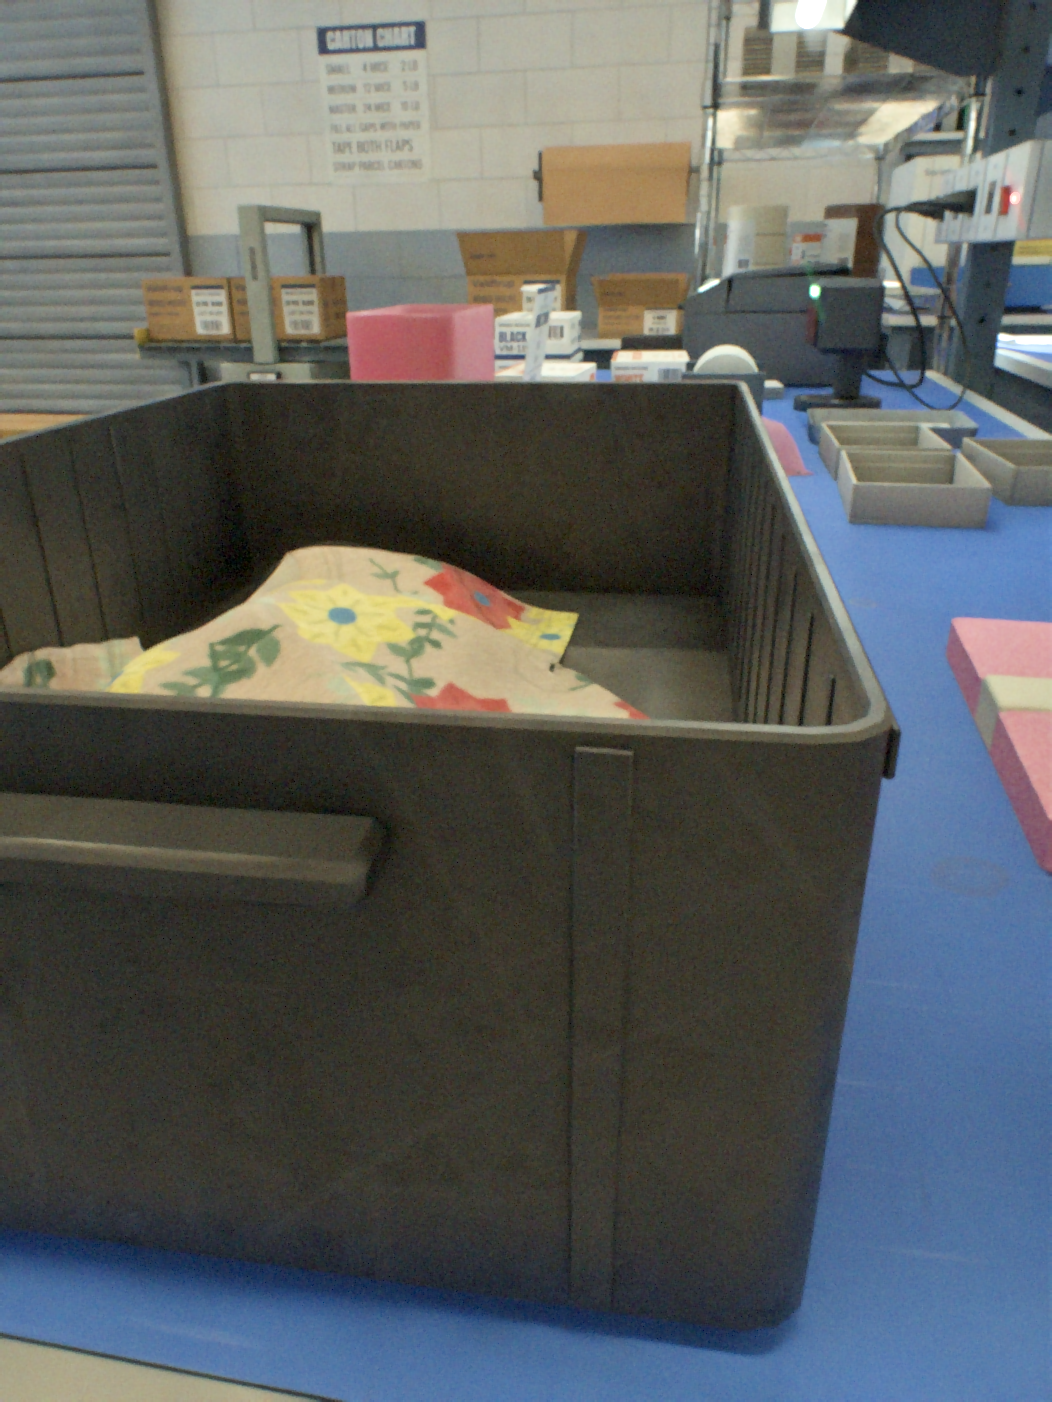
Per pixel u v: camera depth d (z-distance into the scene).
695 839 0.139
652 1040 0.155
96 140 4.732
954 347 1.595
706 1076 0.156
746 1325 0.178
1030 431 1.125
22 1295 0.195
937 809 0.360
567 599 0.550
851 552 0.672
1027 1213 0.208
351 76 4.446
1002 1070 0.245
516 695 0.417
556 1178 0.170
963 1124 0.230
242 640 0.368
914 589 0.596
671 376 1.364
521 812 0.142
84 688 0.421
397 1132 0.172
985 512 0.720
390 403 0.535
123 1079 0.177
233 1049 0.170
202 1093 0.175
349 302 4.848
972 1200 0.211
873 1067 0.246
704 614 0.524
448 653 0.418
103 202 4.836
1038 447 0.896
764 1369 0.180
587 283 4.610
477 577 0.567
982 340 1.567
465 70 4.357
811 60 1.720
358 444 0.547
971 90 1.649
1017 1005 0.266
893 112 2.126
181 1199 0.188
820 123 2.295
